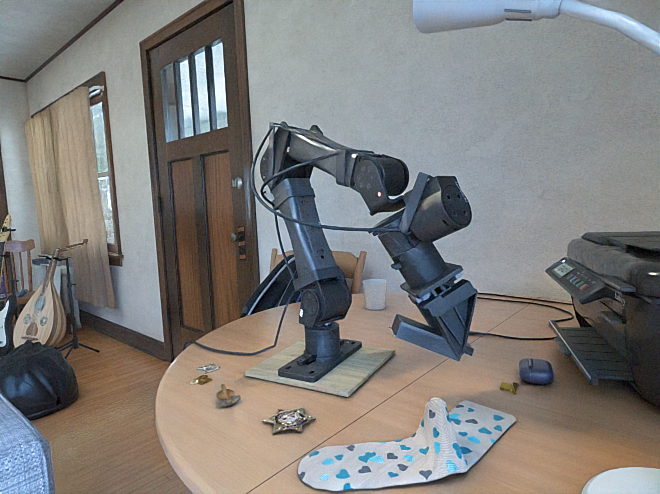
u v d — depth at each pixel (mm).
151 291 2947
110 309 3489
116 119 3040
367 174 594
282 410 596
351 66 1609
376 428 548
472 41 1295
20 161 4396
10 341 2751
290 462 483
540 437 512
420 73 1422
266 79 1934
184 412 612
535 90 1192
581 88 1118
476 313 1068
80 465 1722
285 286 1504
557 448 488
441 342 584
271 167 770
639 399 594
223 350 855
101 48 3087
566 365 722
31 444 731
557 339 764
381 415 580
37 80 4149
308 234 743
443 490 426
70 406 2253
